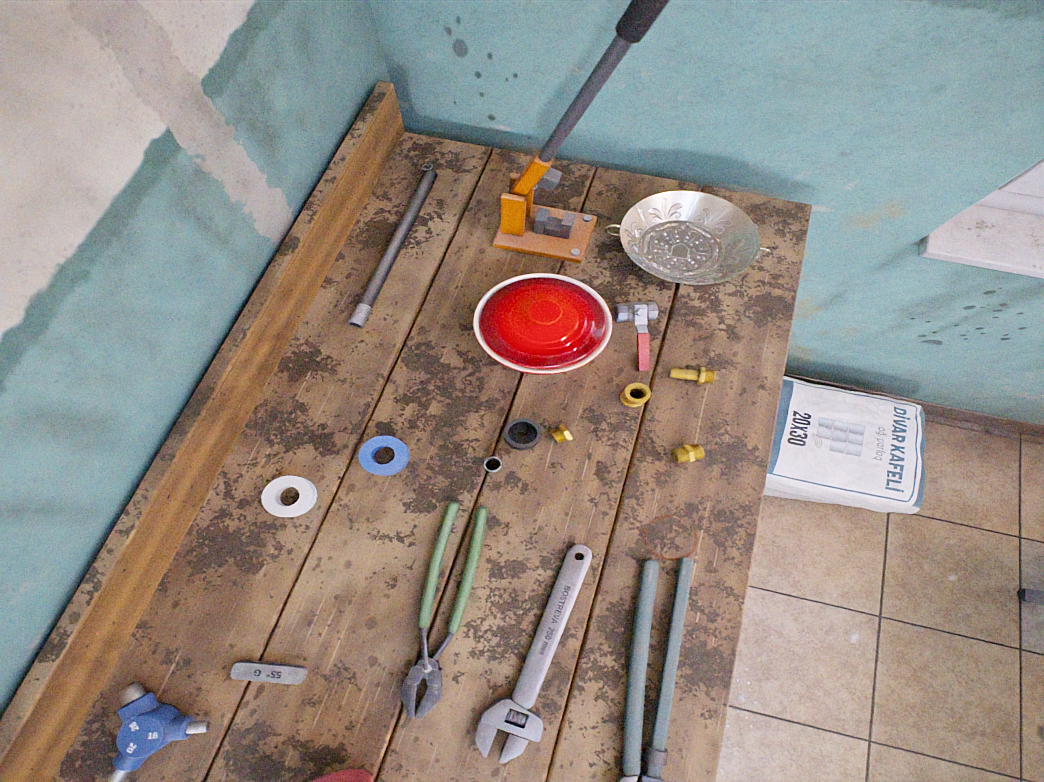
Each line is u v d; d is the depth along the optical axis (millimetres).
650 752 486
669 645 521
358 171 677
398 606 545
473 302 674
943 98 586
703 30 572
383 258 676
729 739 1214
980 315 977
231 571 557
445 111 778
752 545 569
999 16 496
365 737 504
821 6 522
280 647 531
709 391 632
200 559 561
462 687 519
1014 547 1369
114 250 404
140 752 474
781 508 1402
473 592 550
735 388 633
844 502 1219
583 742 503
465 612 544
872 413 1243
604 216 722
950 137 631
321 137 625
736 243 690
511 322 600
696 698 517
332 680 521
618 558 563
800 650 1280
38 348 371
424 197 717
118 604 499
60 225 358
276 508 566
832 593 1327
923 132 633
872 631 1296
